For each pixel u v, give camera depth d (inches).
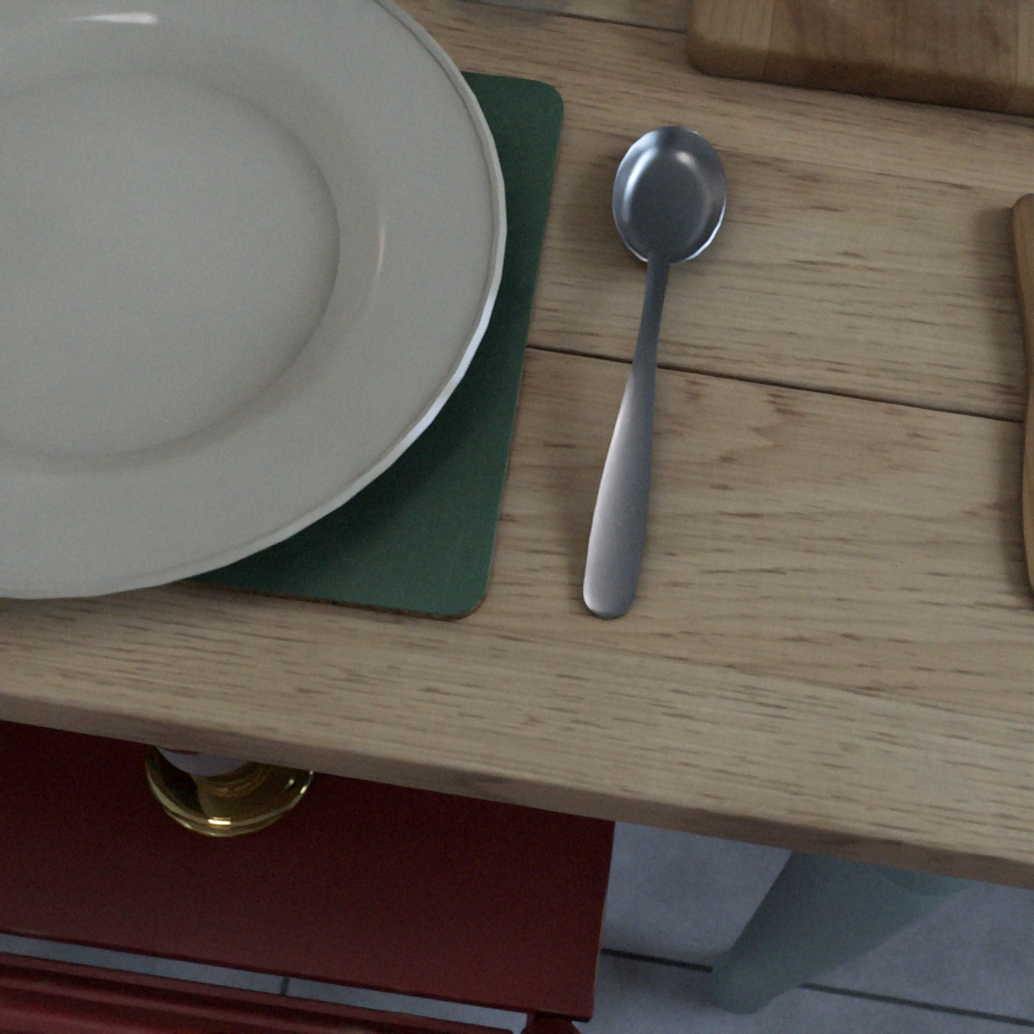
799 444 18.98
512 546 18.23
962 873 17.60
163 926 27.81
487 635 17.72
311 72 20.23
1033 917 46.15
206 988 28.11
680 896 46.10
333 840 28.61
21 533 17.00
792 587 18.11
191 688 17.32
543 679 17.50
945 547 18.41
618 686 17.49
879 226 20.51
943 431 19.13
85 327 18.92
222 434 17.97
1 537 16.96
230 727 17.14
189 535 17.00
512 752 17.10
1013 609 18.08
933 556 18.35
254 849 28.49
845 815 16.91
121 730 17.85
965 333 19.79
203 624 17.67
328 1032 20.74
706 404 19.19
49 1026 15.66
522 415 19.04
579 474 18.69
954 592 18.15
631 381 18.47
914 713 17.46
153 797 28.76
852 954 31.38
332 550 17.92
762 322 19.77
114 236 19.54
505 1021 44.34
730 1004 43.44
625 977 44.99
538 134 20.77
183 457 17.70
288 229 19.68
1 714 18.07
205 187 19.93
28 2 20.54
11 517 17.12
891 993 45.03
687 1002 44.73
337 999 44.46
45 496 17.31
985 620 18.00
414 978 27.55
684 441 18.95
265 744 17.37
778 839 17.54
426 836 28.70
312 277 19.36
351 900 28.13
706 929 45.69
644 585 18.06
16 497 17.29
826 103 21.43
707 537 18.37
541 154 20.62
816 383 19.39
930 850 16.90
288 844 28.55
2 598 17.73
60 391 18.51
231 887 28.16
